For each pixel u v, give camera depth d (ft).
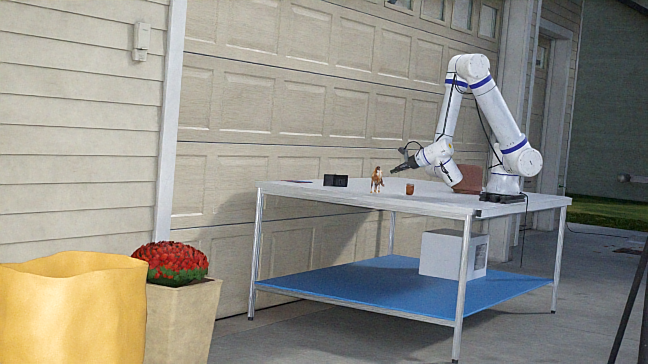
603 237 39.207
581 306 22.424
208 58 16.434
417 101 24.104
